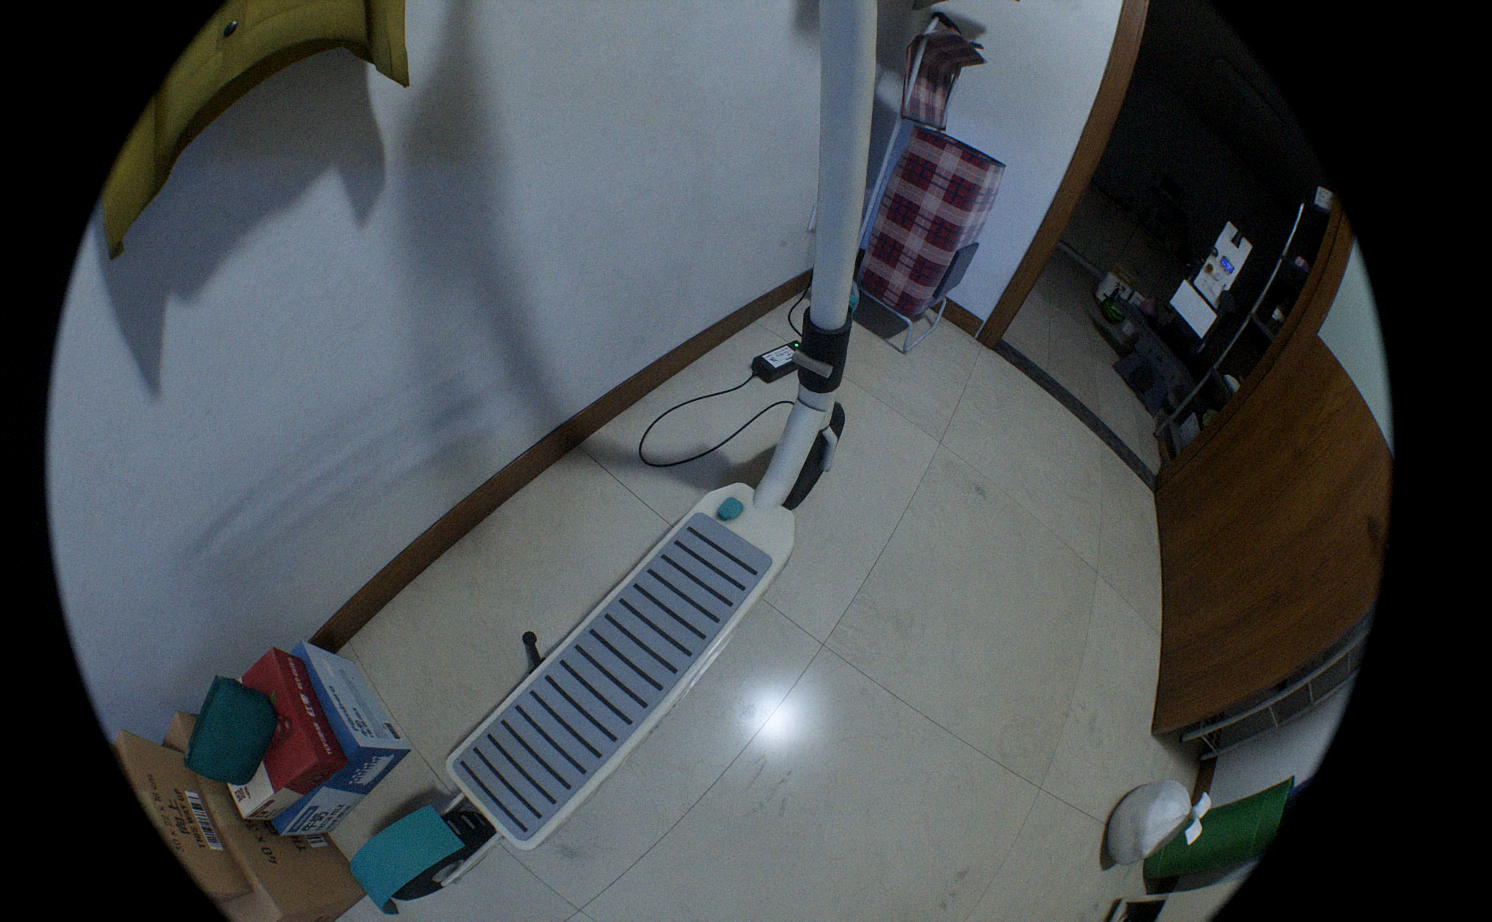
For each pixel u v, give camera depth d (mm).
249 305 193
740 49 445
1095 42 363
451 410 510
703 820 464
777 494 627
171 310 106
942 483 891
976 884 372
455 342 454
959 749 547
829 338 452
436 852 230
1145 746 493
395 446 454
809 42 516
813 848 444
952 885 380
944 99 792
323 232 229
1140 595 766
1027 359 1324
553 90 322
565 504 739
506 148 337
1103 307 1987
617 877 387
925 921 336
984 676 632
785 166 764
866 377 1064
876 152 1041
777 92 576
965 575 758
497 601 614
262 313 211
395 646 525
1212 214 1508
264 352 232
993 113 779
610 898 361
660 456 829
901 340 1202
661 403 910
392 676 495
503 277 456
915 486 875
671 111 464
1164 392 1296
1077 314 1854
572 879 371
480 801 331
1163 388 1298
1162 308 2372
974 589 741
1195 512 746
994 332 1241
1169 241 1971
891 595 718
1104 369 1504
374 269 304
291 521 340
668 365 913
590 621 502
